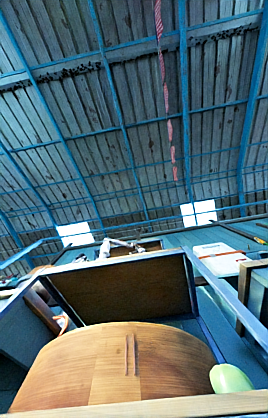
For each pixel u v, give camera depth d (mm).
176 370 223
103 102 1785
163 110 1863
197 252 984
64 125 1903
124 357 228
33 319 508
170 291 579
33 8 1361
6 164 2149
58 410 169
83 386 200
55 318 645
